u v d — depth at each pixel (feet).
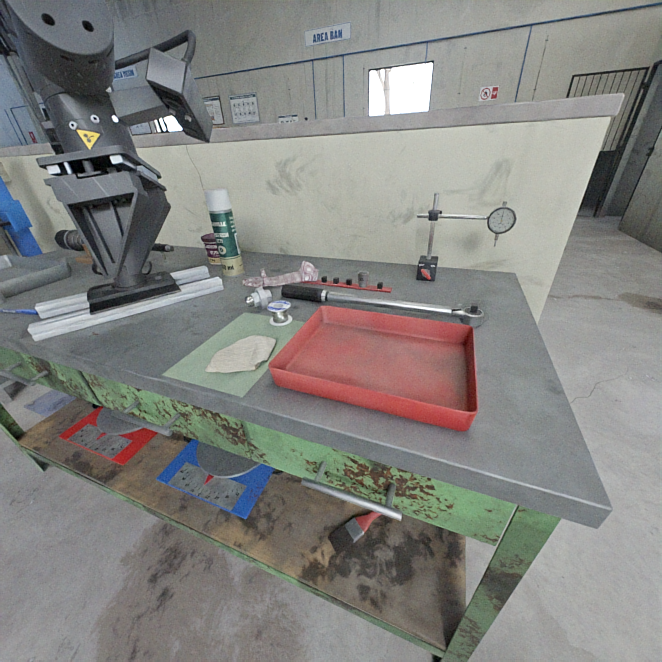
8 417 3.904
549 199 2.435
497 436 1.211
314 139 2.858
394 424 1.285
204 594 2.994
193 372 1.650
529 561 1.329
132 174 0.916
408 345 1.777
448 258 2.946
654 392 5.139
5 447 4.668
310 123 2.802
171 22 20.712
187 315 2.263
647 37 13.762
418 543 2.740
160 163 3.618
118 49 22.991
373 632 2.710
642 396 5.070
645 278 9.364
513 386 1.458
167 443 3.820
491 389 1.446
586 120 2.140
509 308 2.158
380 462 1.265
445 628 2.248
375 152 2.724
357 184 2.916
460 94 17.082
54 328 2.058
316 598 2.933
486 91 16.615
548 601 2.847
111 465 3.574
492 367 1.590
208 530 2.906
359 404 1.365
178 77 0.828
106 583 3.104
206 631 2.759
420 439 1.213
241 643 2.682
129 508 3.768
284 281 2.775
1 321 2.299
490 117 2.320
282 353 1.588
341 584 2.502
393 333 1.900
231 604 2.919
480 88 16.644
